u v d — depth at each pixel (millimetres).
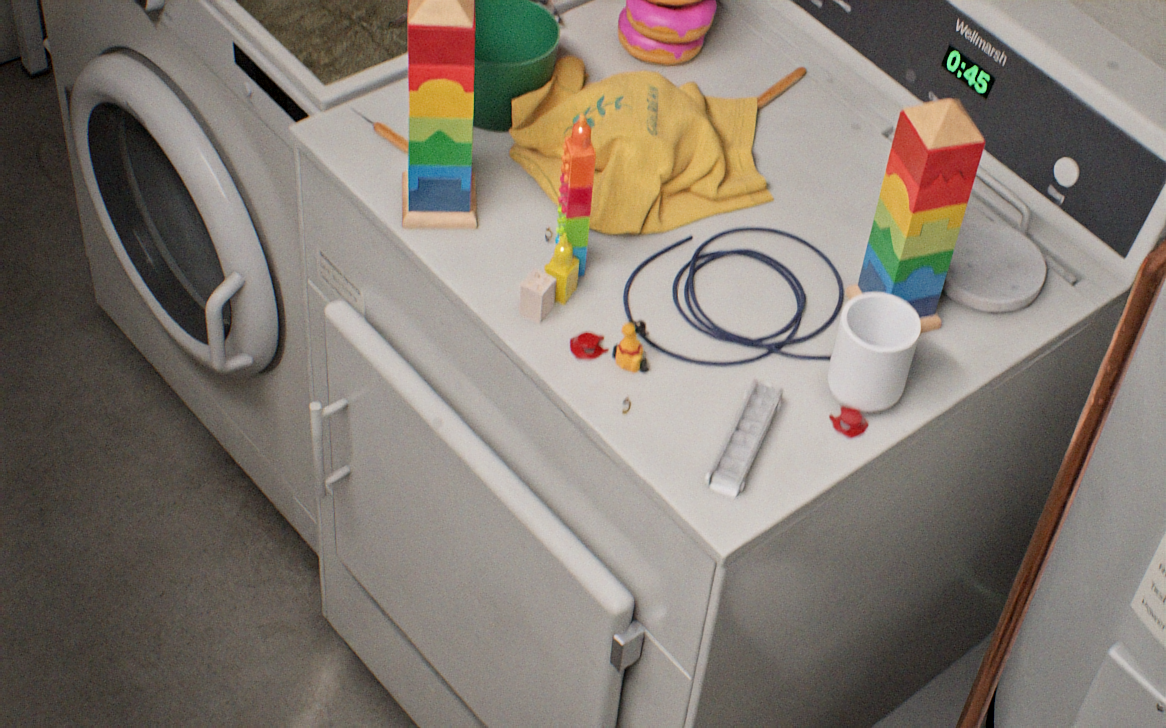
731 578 1658
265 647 2515
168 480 2678
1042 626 1884
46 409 2729
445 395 1915
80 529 2596
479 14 1957
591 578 1782
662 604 1755
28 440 2686
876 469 1748
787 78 2079
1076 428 1508
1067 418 2072
